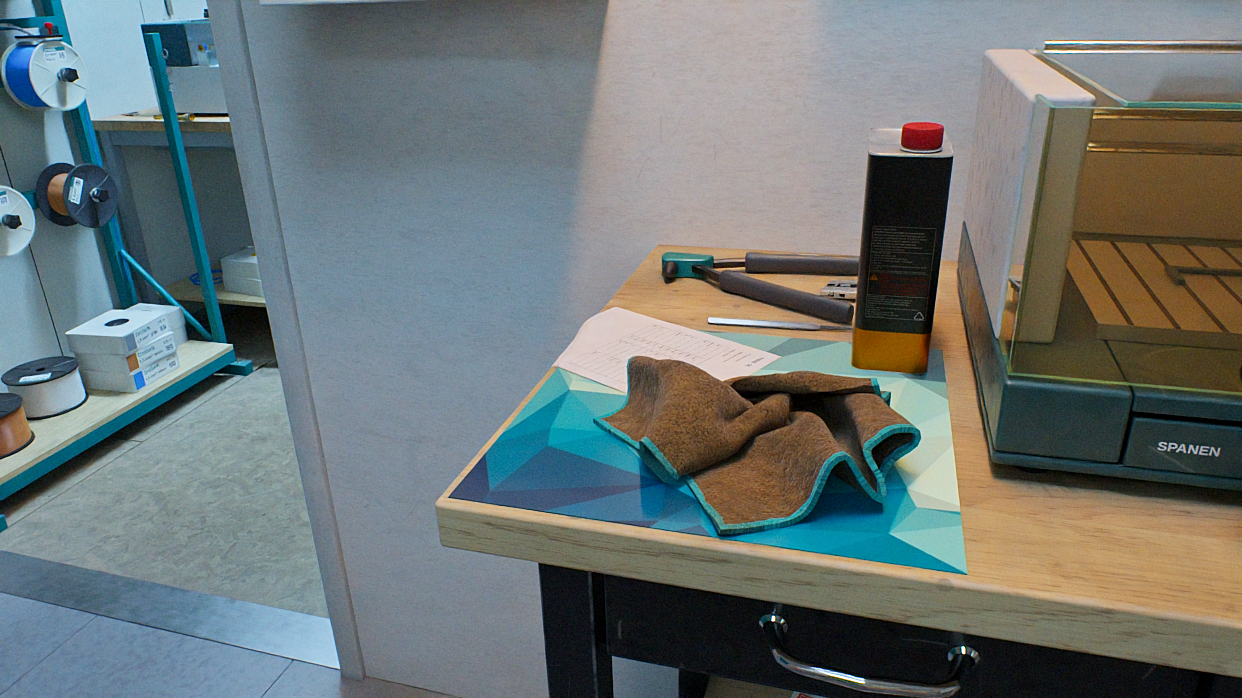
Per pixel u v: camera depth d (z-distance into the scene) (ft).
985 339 2.213
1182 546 1.709
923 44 3.161
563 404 2.366
